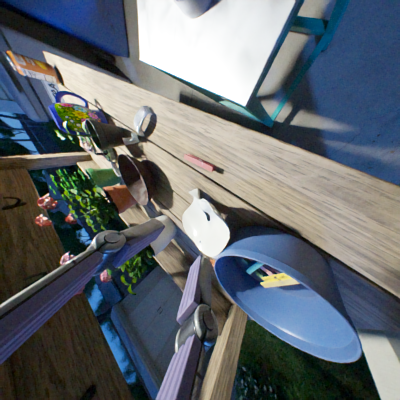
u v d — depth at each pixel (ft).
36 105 2.986
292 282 0.525
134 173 1.297
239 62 0.764
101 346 0.869
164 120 0.732
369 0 1.383
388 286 0.406
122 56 3.998
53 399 0.691
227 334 1.013
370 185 0.337
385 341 1.217
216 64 0.845
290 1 0.558
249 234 0.583
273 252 0.448
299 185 0.442
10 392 0.662
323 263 0.453
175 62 1.023
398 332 1.304
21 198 1.527
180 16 0.857
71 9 2.730
